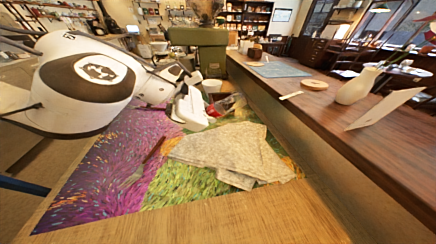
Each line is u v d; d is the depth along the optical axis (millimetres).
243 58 863
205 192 316
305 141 384
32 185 487
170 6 3865
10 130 1112
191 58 836
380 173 221
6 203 959
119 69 197
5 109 185
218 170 345
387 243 236
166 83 276
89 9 3038
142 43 4355
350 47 3055
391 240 230
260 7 4273
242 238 251
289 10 4481
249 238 252
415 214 190
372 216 252
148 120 536
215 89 640
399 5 2500
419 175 212
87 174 346
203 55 805
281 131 490
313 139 355
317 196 316
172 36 687
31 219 267
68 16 2440
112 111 219
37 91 154
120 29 3580
